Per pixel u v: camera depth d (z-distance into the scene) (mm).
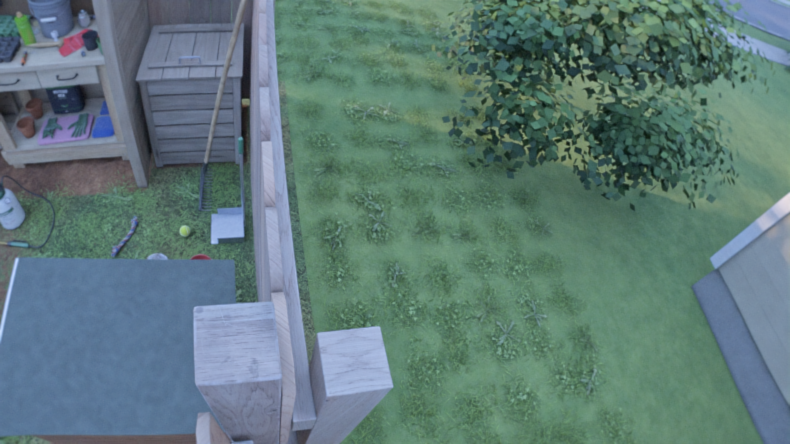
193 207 2664
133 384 1395
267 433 692
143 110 2499
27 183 2441
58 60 1958
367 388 548
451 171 3353
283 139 3174
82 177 2582
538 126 2608
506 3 2581
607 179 2784
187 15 2563
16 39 1941
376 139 3374
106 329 1466
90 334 1430
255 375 420
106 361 1401
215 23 2675
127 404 1346
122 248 2383
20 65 1878
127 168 2710
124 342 1468
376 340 590
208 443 421
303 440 927
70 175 2565
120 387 1370
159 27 2478
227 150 2827
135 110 2299
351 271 2639
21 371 1245
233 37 1905
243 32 2600
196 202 2690
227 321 445
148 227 2504
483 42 2459
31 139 2427
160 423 1355
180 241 2504
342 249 2725
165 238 2494
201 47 2427
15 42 1912
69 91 2480
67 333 1394
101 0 1584
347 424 748
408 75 3966
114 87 1987
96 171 2636
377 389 551
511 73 2608
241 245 2593
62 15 1993
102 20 1665
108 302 1527
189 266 1743
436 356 2436
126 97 2090
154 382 1430
